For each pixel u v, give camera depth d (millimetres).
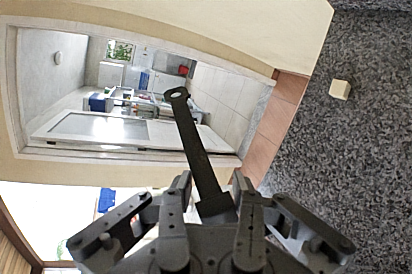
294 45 621
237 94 2041
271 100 1540
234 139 2036
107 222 69
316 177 280
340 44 237
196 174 147
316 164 283
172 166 1480
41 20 555
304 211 84
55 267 1343
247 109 1853
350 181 224
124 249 75
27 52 1104
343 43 232
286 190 337
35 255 1176
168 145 1599
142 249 59
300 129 319
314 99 292
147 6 621
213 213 121
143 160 1336
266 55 1033
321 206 263
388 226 161
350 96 229
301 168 311
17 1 429
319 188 272
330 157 259
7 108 657
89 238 58
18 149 804
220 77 2454
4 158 764
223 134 2267
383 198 175
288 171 338
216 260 56
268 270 51
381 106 185
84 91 2998
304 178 302
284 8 356
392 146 171
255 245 54
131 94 2367
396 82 163
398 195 157
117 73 3475
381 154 185
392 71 166
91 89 3265
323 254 61
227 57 1190
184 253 50
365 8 182
